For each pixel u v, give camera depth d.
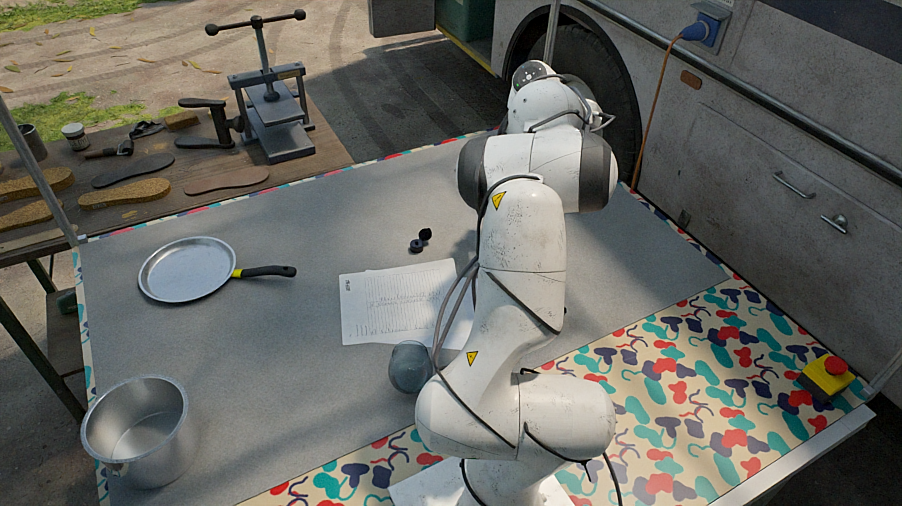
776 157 1.759
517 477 0.783
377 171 1.720
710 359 1.257
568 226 1.561
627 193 1.672
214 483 1.030
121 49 4.172
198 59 4.080
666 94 2.101
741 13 1.736
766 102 1.735
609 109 2.442
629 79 2.234
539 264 0.689
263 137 1.903
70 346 2.002
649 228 1.563
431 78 3.950
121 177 1.765
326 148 1.918
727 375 1.228
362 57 4.157
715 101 1.921
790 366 1.248
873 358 1.673
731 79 1.823
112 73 3.907
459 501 0.964
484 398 0.703
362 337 1.272
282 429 1.110
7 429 2.009
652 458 1.088
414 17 3.471
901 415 2.136
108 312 1.307
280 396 1.162
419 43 4.347
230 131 1.980
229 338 1.263
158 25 4.485
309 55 4.161
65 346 2.001
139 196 1.683
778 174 1.752
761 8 1.678
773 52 1.687
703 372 1.232
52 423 2.031
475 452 0.719
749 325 1.329
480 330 0.721
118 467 0.956
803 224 1.746
